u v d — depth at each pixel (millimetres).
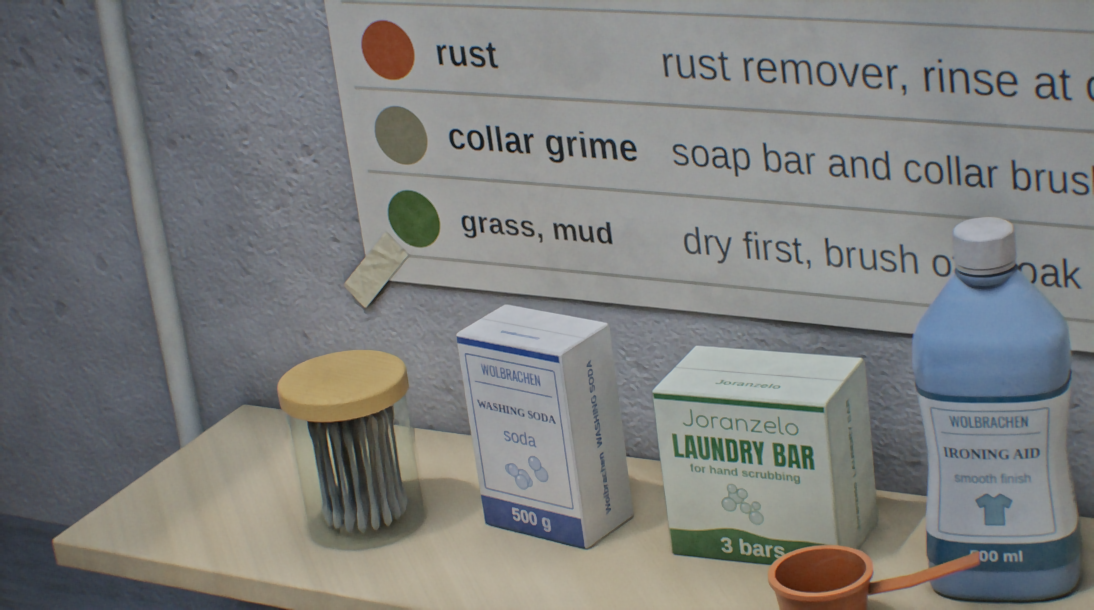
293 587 1453
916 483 1458
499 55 1484
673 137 1446
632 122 1456
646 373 1524
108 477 1795
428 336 1597
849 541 1393
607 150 1472
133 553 1513
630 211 1481
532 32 1466
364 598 1428
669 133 1447
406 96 1529
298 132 1585
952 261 1387
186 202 1655
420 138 1536
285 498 1557
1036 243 1357
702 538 1416
